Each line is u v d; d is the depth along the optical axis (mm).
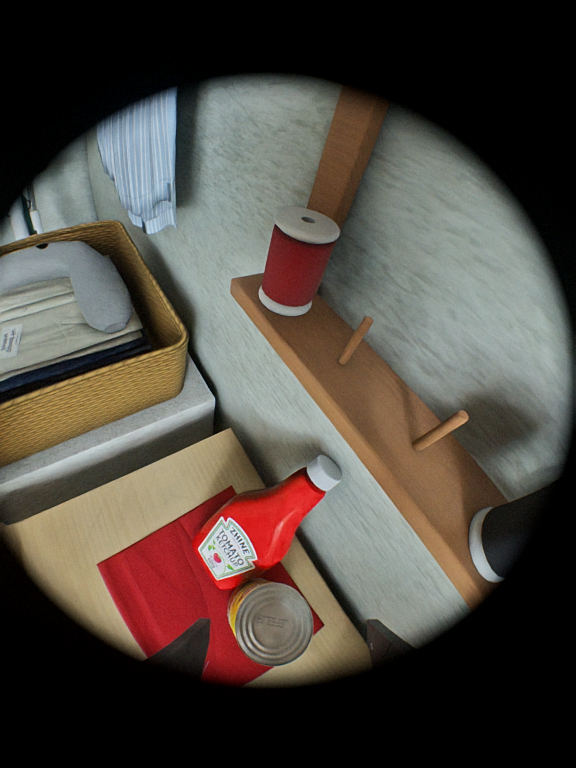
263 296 154
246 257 256
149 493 360
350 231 152
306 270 130
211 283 349
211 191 267
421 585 200
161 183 217
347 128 113
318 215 131
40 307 404
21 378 362
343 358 135
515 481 117
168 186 209
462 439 137
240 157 208
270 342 151
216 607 296
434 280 123
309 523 352
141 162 242
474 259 104
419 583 202
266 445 384
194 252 362
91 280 399
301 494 240
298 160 161
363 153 117
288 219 120
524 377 102
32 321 387
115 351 427
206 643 92
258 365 316
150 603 284
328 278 180
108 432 397
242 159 207
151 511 347
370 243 144
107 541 314
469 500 106
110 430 400
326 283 183
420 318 136
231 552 275
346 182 127
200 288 389
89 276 401
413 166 109
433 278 123
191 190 304
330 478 227
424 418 128
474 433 130
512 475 118
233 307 318
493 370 113
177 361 370
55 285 441
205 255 335
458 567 90
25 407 272
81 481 434
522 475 113
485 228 96
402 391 136
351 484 240
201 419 503
